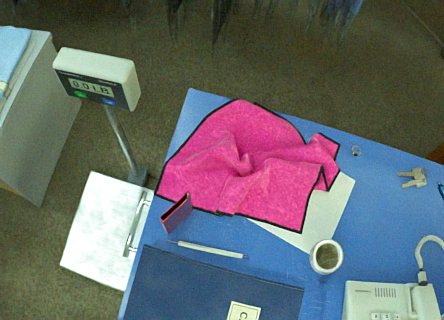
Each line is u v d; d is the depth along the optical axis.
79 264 1.318
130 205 1.423
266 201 0.649
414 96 1.818
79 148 1.581
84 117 1.640
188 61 1.787
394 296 0.565
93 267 1.319
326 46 1.888
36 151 1.339
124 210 1.413
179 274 0.579
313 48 1.874
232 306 0.565
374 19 2.013
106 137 1.609
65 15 1.878
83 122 1.630
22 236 1.409
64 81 0.859
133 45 1.808
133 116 1.656
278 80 1.778
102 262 1.330
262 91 1.748
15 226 1.421
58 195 1.493
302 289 0.582
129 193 1.440
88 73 0.803
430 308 0.512
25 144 1.241
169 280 0.574
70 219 1.459
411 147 1.697
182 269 0.583
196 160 0.647
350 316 0.538
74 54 0.818
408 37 1.989
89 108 1.659
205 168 0.660
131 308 0.552
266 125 0.685
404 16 2.062
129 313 0.548
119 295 1.362
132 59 1.775
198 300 0.565
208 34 1.860
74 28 1.841
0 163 1.092
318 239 0.631
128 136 1.618
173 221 0.579
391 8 2.076
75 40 1.809
